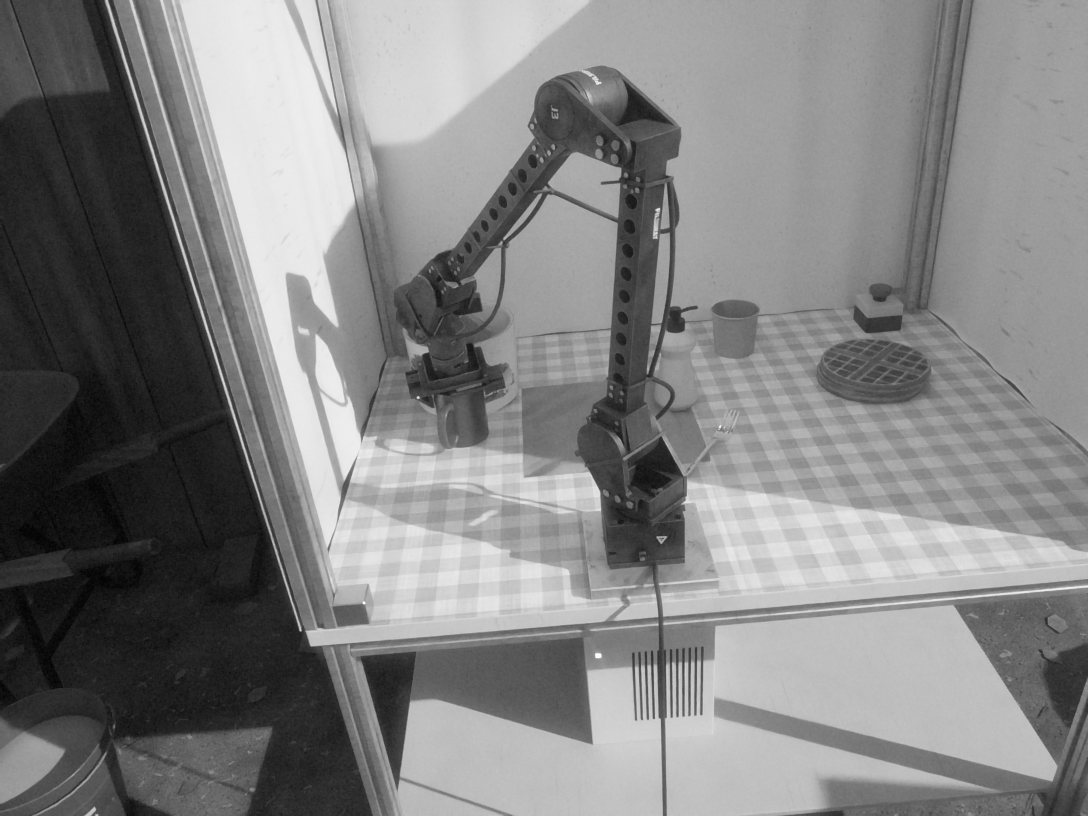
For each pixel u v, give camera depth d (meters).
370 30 1.419
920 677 1.484
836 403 1.372
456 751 1.433
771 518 1.127
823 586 1.006
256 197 0.988
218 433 2.195
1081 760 1.197
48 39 1.719
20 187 1.864
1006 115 1.319
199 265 0.784
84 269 1.962
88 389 2.117
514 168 0.951
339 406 1.288
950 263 1.556
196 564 2.308
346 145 1.466
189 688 1.911
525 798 1.343
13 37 1.714
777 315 1.689
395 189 1.553
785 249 1.630
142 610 2.159
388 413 1.472
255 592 2.184
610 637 1.298
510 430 1.386
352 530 1.183
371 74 1.453
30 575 1.657
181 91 0.708
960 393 1.366
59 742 1.579
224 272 0.788
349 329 1.392
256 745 1.756
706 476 1.224
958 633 1.565
